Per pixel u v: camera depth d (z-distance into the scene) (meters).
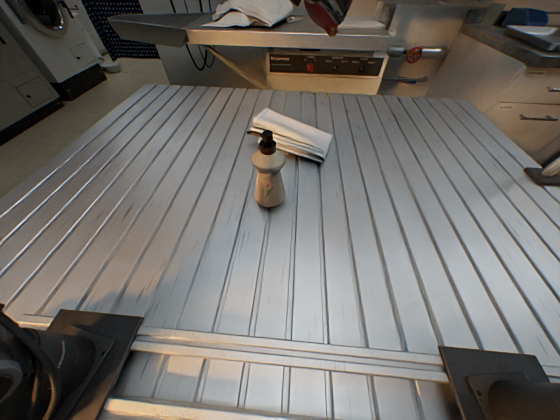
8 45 1.845
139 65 3.220
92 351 0.264
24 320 0.299
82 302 0.350
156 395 0.281
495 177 0.554
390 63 1.423
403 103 0.829
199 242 0.418
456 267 0.391
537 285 0.372
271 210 0.474
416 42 1.326
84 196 0.492
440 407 0.269
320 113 0.767
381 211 0.475
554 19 1.146
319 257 0.401
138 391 0.275
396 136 0.675
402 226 0.451
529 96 0.971
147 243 0.417
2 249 0.403
